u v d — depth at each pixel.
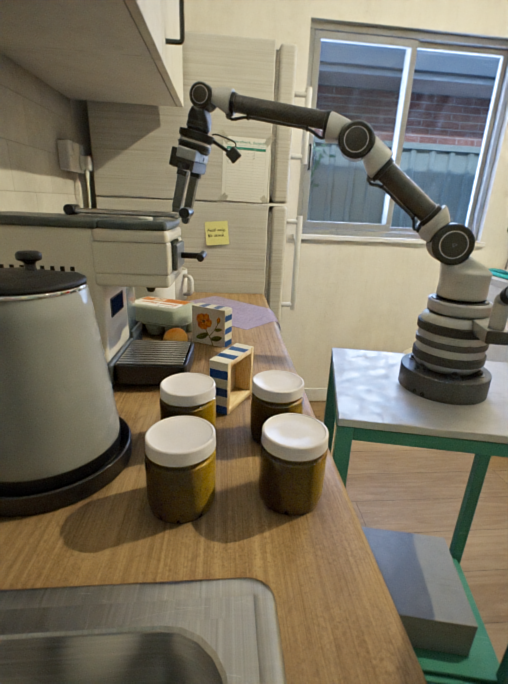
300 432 0.395
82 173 1.254
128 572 0.328
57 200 1.051
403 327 2.447
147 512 0.392
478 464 1.058
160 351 0.684
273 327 1.005
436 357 0.758
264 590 0.314
